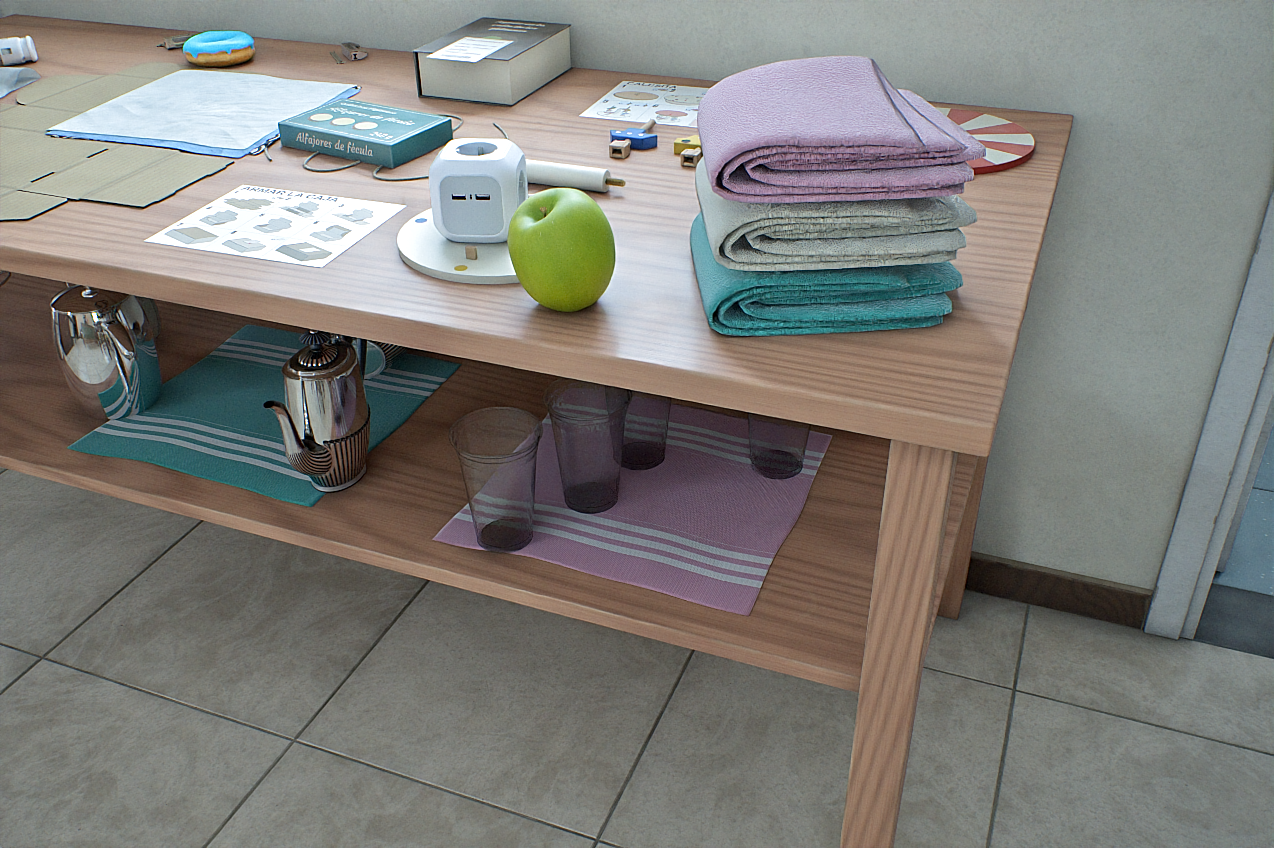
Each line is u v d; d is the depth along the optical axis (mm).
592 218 942
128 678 1699
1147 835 1438
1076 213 1484
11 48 1665
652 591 1199
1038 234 1108
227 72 1615
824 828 1455
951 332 943
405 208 1191
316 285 1038
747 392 887
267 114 1457
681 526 1291
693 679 1678
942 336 938
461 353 974
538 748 1573
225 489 1366
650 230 1132
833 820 1465
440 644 1748
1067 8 1369
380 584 1869
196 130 1397
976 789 1502
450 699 1652
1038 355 1599
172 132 1393
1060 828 1449
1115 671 1678
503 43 1506
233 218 1174
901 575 951
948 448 846
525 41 1516
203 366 1618
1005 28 1405
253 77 1589
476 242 1091
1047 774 1521
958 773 1525
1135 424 1597
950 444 843
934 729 1590
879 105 948
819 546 1257
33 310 1777
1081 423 1626
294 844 1448
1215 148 1385
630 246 1100
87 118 1445
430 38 1706
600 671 1695
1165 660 1695
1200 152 1393
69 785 1533
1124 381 1572
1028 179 1231
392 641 1756
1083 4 1360
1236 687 1647
